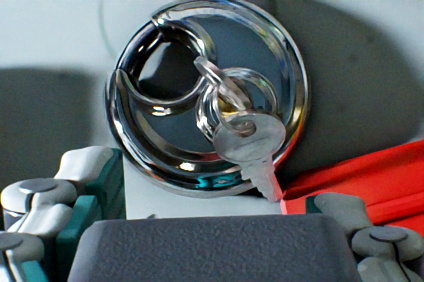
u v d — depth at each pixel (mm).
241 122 320
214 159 342
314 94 365
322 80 366
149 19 360
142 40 357
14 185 216
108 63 371
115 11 374
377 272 202
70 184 217
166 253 117
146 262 115
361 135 362
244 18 351
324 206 237
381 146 361
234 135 324
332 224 125
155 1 373
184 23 352
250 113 318
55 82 371
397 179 351
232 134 324
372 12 369
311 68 367
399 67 365
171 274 112
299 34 369
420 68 365
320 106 364
